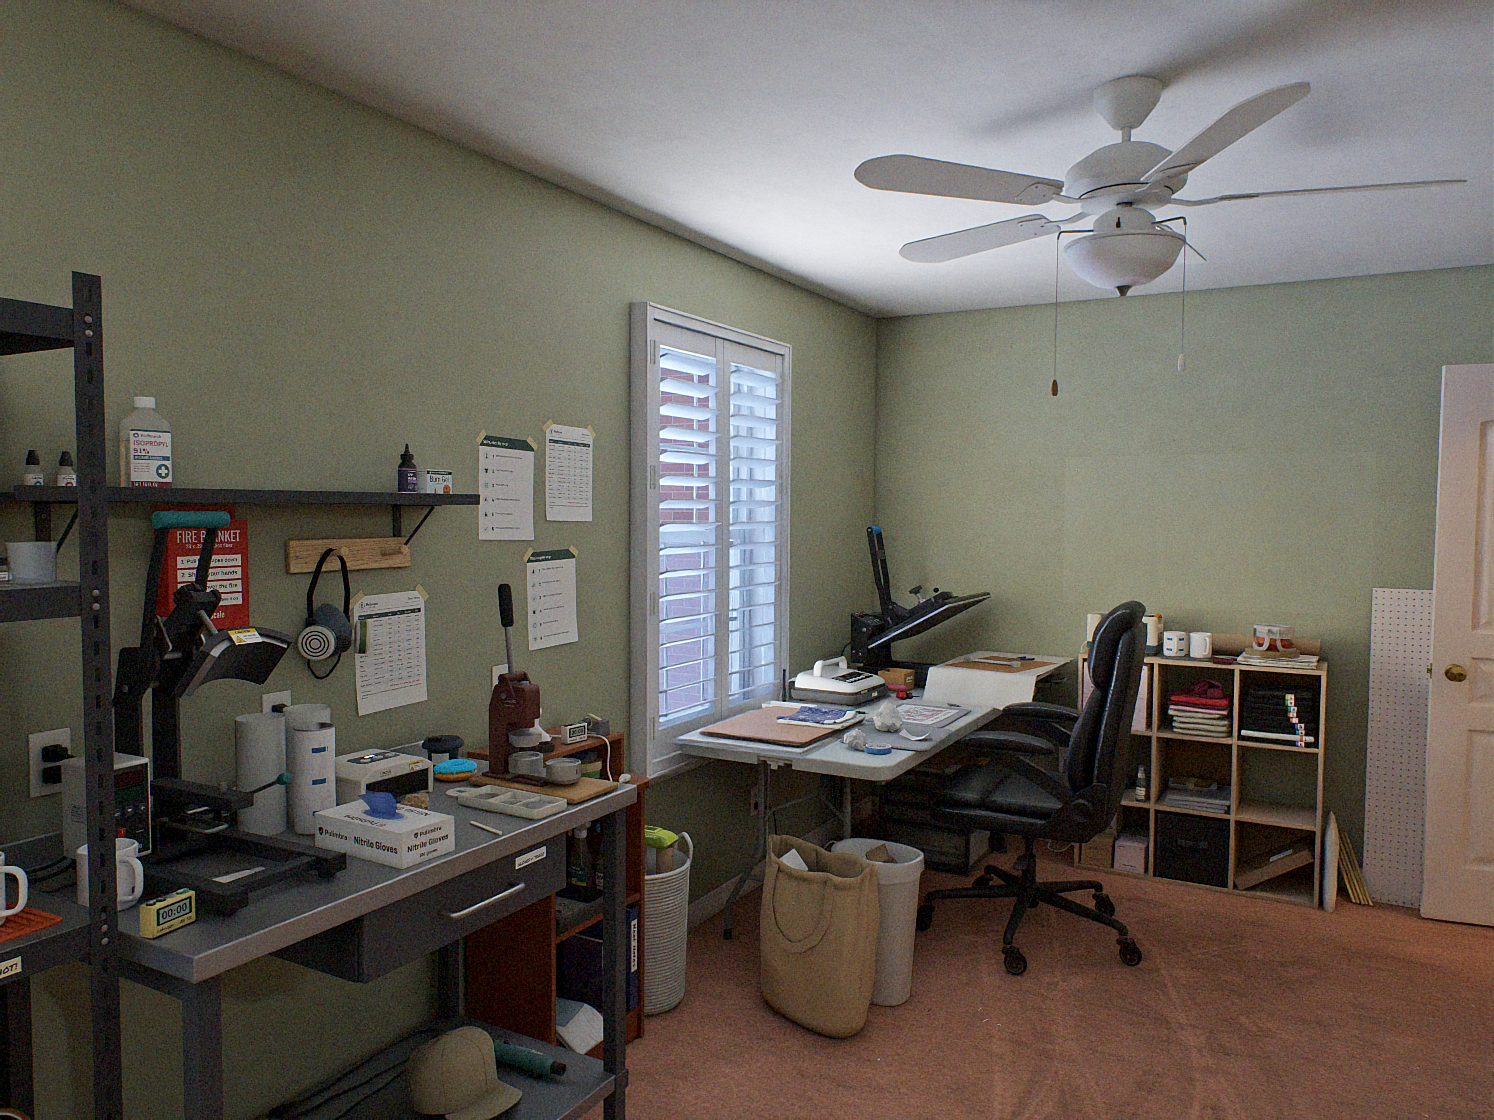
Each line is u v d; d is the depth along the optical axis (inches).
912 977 134.04
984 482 193.21
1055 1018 123.47
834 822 191.19
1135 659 134.29
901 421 200.55
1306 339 166.89
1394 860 160.25
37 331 55.29
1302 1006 126.86
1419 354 159.63
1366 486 163.76
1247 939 146.61
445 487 101.40
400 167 99.88
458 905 76.13
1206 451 174.71
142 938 60.46
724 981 132.56
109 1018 59.69
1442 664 151.44
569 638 123.90
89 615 57.96
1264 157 108.78
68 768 68.81
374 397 98.05
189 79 81.54
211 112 83.20
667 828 143.76
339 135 93.76
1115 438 181.66
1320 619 167.62
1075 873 172.81
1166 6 76.35
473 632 110.26
